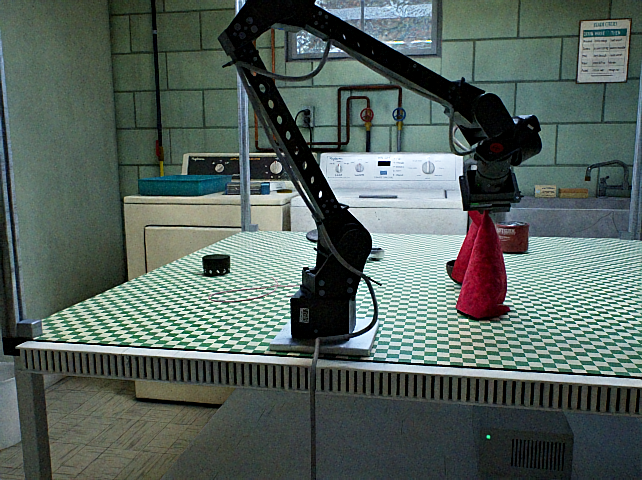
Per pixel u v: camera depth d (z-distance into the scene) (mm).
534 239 2011
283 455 1708
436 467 1640
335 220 949
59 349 953
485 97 986
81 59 2970
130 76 3236
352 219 959
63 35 2825
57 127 2799
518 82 2862
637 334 1001
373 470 1626
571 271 1501
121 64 3235
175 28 3144
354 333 894
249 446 1760
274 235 2136
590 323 1064
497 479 1579
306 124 3036
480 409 1700
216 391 2513
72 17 2890
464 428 1864
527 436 1574
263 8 839
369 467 1642
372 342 942
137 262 2487
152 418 2445
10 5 2476
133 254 2484
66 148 2870
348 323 938
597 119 2816
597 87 2794
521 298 1240
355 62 2992
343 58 3057
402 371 851
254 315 1127
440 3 2923
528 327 1043
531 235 2357
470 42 2870
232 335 1009
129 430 2343
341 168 2828
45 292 2744
